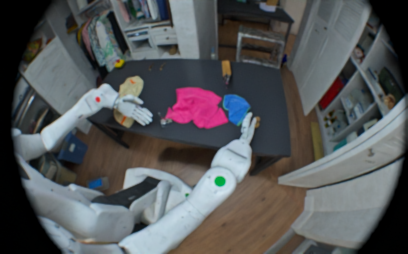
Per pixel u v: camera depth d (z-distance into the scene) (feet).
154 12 2.561
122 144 4.049
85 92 4.436
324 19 2.790
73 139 3.572
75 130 4.886
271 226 2.932
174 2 2.076
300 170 2.512
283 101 2.312
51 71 2.452
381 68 1.624
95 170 3.953
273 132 2.013
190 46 3.039
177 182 2.835
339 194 1.889
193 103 2.223
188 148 4.365
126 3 2.776
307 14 3.600
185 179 3.855
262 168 2.899
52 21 1.948
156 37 3.621
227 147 1.326
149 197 2.013
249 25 9.296
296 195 3.312
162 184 2.447
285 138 1.946
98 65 3.993
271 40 3.269
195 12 2.323
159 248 0.688
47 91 2.460
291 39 8.180
